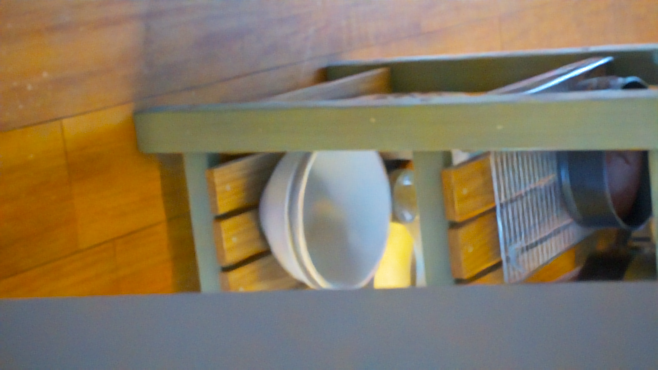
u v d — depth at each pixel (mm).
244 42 2045
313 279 1801
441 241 1616
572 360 62
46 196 1708
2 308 68
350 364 62
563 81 1829
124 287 1827
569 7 3037
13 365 63
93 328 66
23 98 1675
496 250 1666
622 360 62
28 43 1682
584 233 1836
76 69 1751
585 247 1892
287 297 68
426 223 1622
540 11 2912
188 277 1938
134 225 1843
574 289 69
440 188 1601
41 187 1701
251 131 1726
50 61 1713
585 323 65
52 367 62
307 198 1908
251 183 1850
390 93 2154
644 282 69
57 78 1723
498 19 2748
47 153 1709
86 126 1766
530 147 1504
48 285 1712
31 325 66
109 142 1801
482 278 1635
